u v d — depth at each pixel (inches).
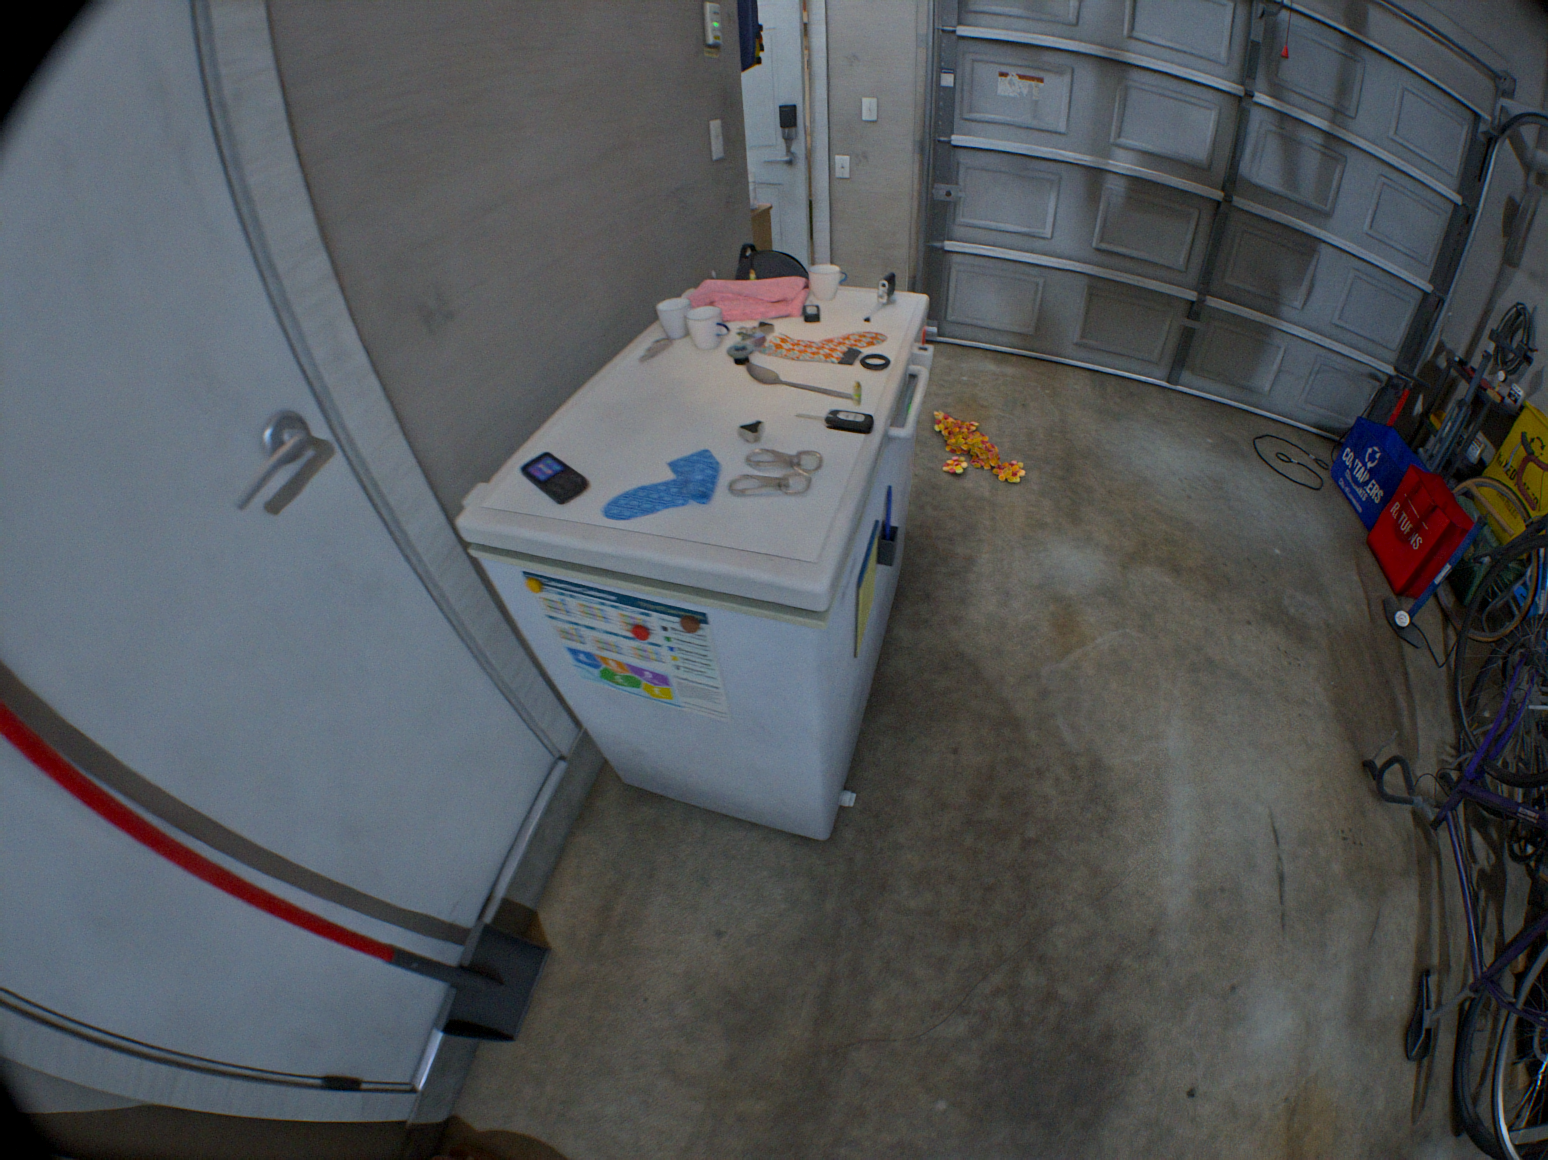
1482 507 60.14
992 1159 31.04
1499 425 59.29
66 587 9.39
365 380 22.73
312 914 20.35
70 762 8.88
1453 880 37.29
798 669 28.96
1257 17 43.95
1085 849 48.14
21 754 6.53
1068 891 45.72
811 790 40.63
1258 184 67.84
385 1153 23.70
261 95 10.45
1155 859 46.67
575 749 49.94
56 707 8.91
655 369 37.06
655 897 46.75
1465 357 67.09
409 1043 29.13
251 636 19.21
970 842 49.52
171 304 11.47
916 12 65.47
